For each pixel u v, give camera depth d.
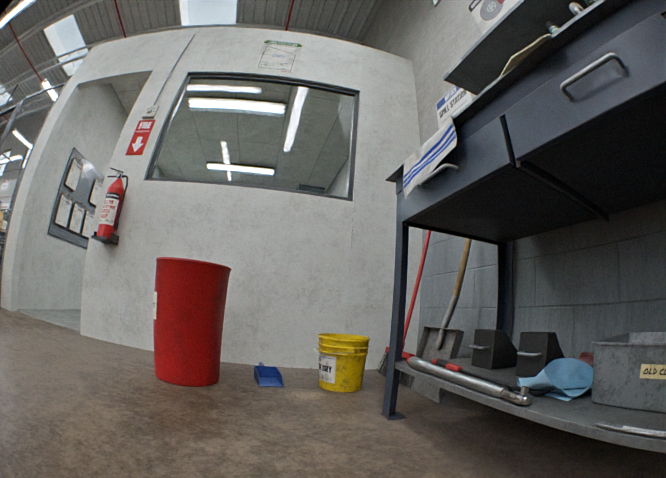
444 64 1.648
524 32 0.719
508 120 0.458
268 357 1.608
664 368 0.188
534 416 0.365
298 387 1.221
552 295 0.885
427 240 1.588
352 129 1.941
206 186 1.609
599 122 0.259
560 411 0.340
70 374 0.652
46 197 1.514
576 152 0.363
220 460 0.496
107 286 1.374
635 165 0.304
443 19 1.567
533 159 0.436
